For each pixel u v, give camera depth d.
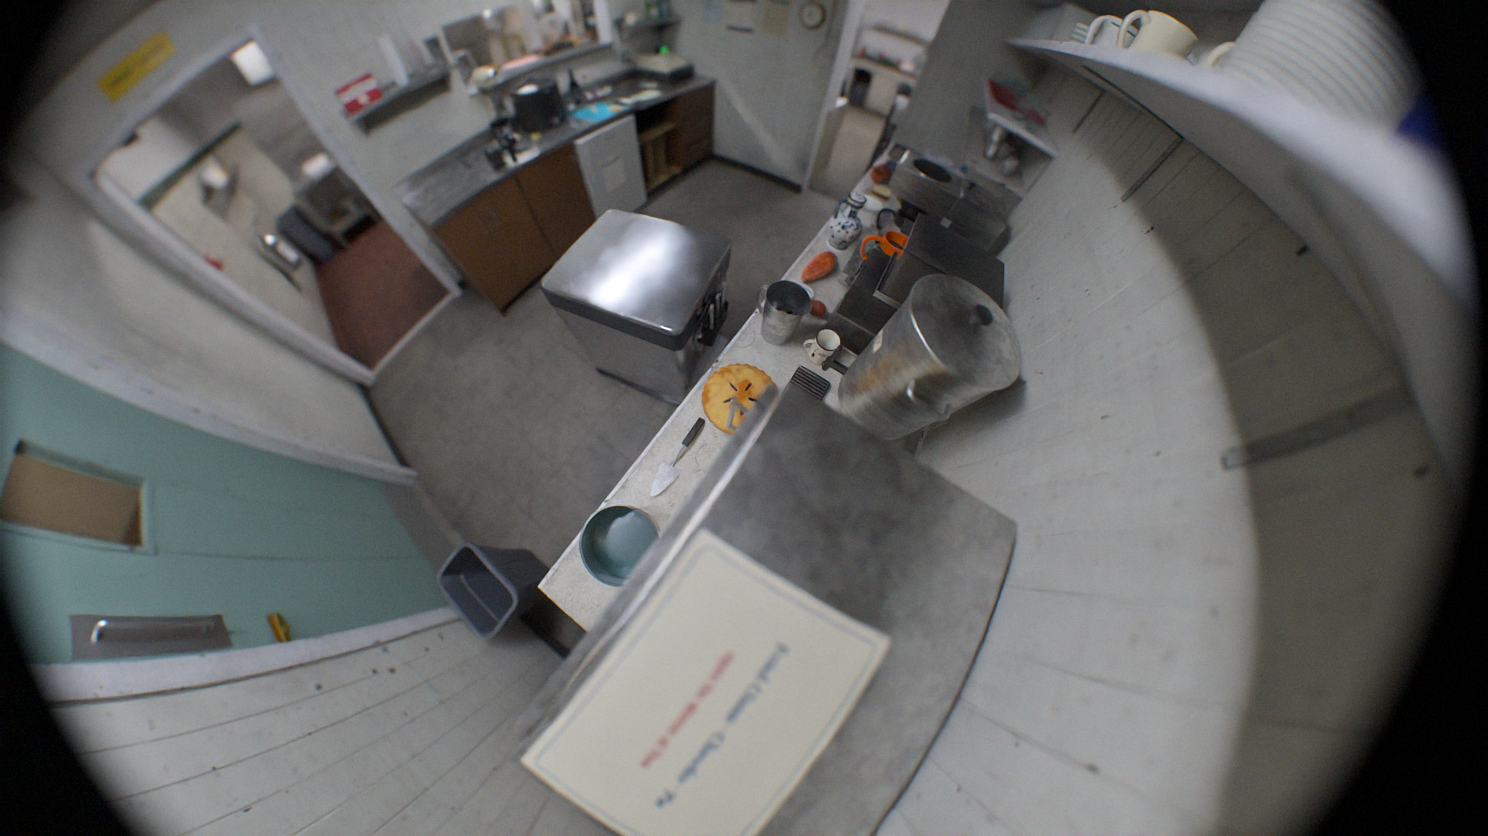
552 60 1.598
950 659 0.246
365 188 1.154
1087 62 0.219
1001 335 0.445
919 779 0.194
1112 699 0.107
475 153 1.601
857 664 0.247
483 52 2.789
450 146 1.466
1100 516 0.236
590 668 0.240
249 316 0.824
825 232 1.362
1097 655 0.147
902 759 0.192
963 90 1.431
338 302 2.072
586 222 2.225
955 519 0.325
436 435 1.613
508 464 1.583
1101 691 0.120
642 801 0.168
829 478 0.348
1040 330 0.536
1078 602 0.203
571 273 1.158
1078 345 0.404
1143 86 0.133
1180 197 0.228
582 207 2.105
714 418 0.891
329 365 1.376
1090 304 0.404
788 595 0.284
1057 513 0.302
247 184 1.341
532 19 2.520
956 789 0.153
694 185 2.854
